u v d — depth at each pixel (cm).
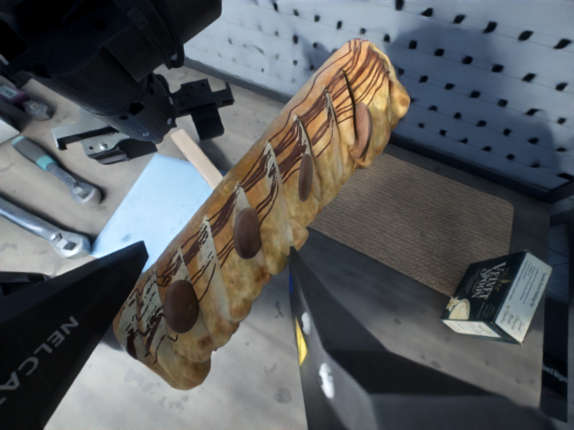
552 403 55.5
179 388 9.3
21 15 10.6
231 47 46.5
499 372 29.5
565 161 34.0
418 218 38.5
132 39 11.7
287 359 30.2
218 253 9.8
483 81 31.0
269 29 39.6
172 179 42.6
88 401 28.4
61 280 7.2
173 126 22.3
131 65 12.6
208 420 27.6
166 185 42.1
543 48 25.9
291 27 37.5
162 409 28.0
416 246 36.4
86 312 7.7
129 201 40.6
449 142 40.4
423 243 36.6
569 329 33.5
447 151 41.9
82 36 11.0
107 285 8.4
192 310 9.4
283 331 31.6
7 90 49.1
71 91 12.3
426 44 30.8
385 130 10.9
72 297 7.2
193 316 9.4
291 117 11.1
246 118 49.4
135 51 12.2
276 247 10.2
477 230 37.5
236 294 10.1
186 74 55.9
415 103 37.8
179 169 43.6
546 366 51.3
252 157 11.0
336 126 10.9
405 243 36.6
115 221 39.0
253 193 10.2
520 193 40.9
